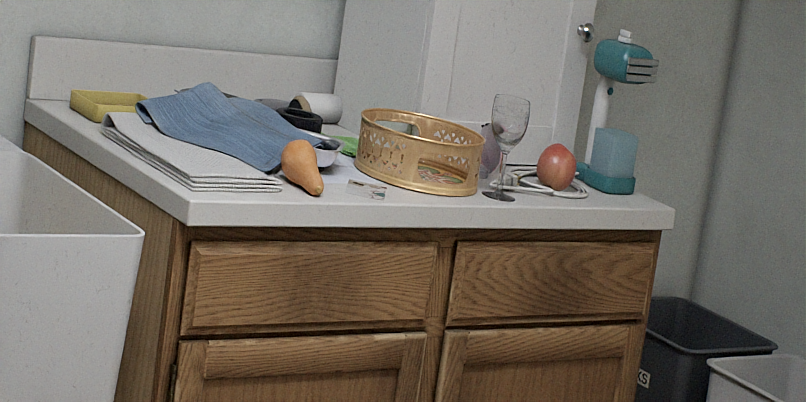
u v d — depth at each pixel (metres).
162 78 3.706
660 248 4.775
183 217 3.074
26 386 2.965
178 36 3.729
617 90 4.551
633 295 3.803
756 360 4.421
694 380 4.396
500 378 3.623
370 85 3.825
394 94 3.760
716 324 4.725
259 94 3.862
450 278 3.502
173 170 3.175
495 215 3.498
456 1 3.694
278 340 3.250
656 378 4.441
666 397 4.415
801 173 4.603
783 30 4.654
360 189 3.385
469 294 3.512
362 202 3.296
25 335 2.938
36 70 3.526
